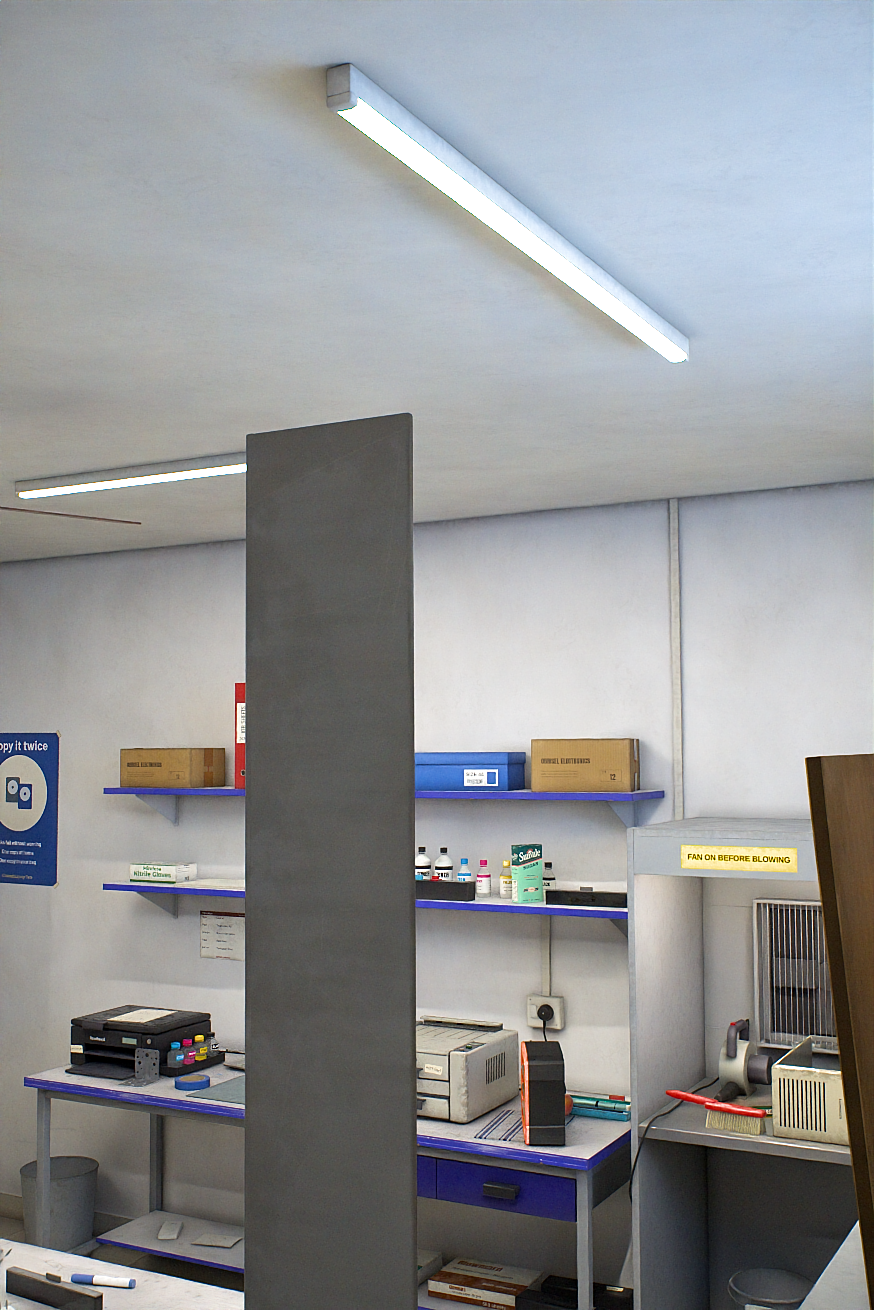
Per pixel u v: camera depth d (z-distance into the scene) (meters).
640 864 3.620
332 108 1.543
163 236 2.046
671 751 4.221
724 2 1.411
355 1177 0.243
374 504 0.248
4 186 1.861
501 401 3.041
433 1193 3.851
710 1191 4.073
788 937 4.018
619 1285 4.214
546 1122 3.706
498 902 4.222
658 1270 3.685
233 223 1.998
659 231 2.040
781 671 4.073
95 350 2.630
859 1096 0.266
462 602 4.591
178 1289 2.748
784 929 3.951
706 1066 4.098
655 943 3.754
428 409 3.109
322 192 1.888
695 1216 3.971
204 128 1.690
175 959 5.083
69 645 5.408
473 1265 4.318
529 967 4.409
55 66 1.534
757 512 4.132
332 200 1.916
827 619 4.017
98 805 5.296
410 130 1.647
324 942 0.248
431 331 2.524
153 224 1.999
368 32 1.466
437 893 4.296
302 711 0.253
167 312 2.404
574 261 2.092
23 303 2.350
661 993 3.782
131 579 5.275
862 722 3.955
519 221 1.917
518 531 4.506
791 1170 3.965
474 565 4.576
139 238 2.054
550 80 1.574
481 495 4.181
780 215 1.981
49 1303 2.683
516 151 1.762
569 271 2.084
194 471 3.613
